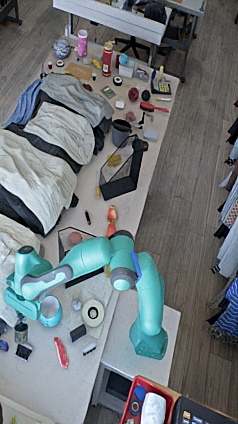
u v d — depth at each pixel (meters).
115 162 2.452
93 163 2.444
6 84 4.022
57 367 1.734
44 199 2.020
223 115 4.236
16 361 1.724
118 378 2.312
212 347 2.765
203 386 2.605
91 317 1.879
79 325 1.851
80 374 1.731
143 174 2.452
